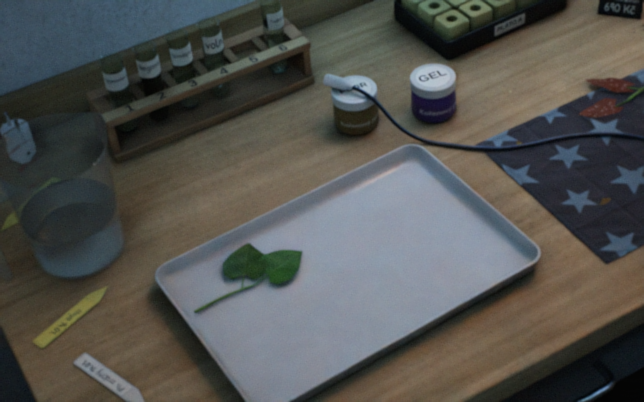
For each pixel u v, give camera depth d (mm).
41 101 1394
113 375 1119
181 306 1177
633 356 1253
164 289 1172
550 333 1118
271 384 1094
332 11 1549
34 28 1356
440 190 1278
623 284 1158
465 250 1206
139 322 1170
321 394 1085
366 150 1344
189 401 1090
